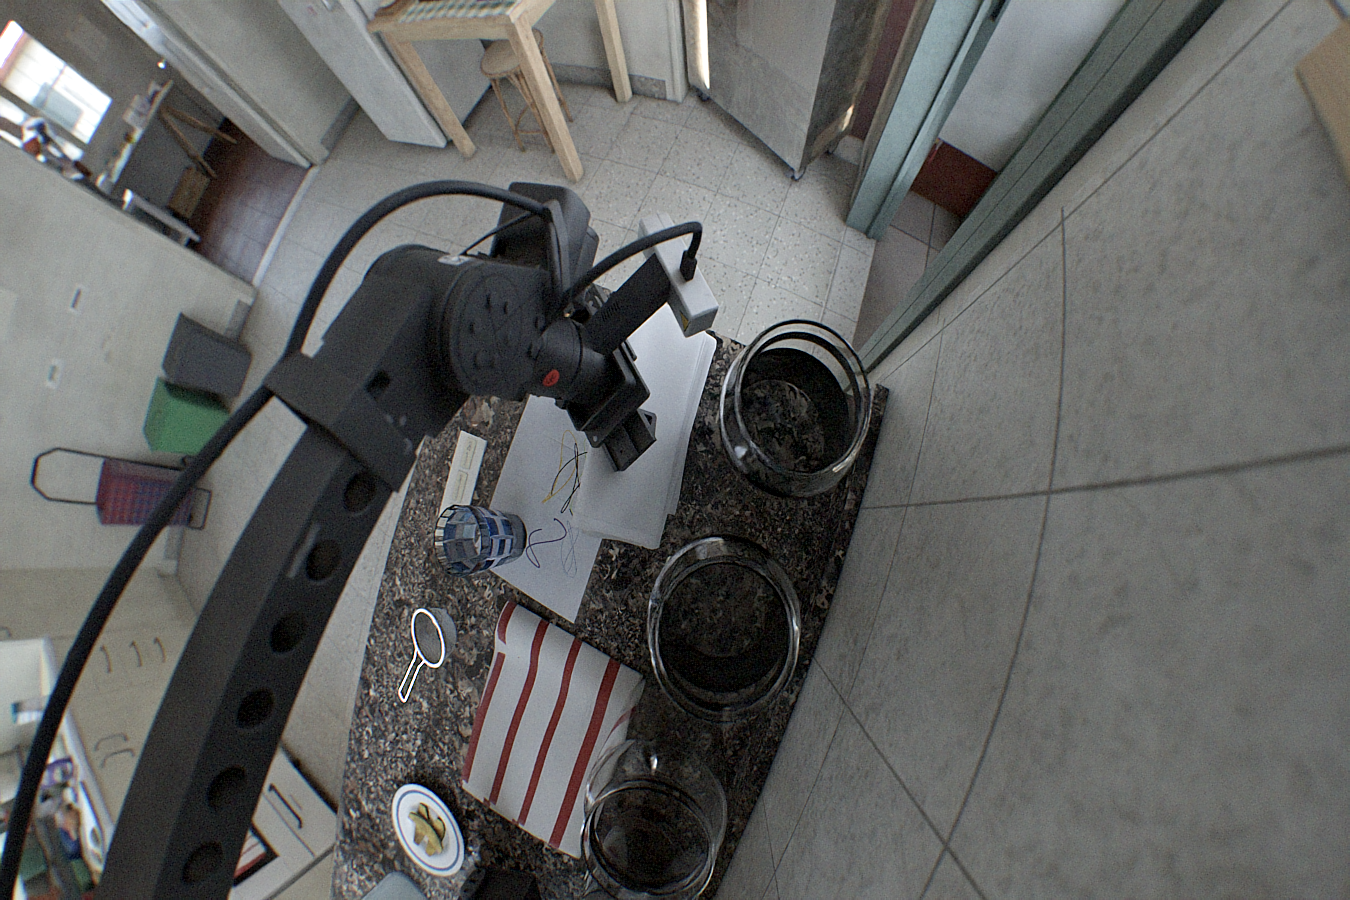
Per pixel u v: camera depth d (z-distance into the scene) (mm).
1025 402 175
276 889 597
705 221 1514
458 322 138
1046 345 166
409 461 140
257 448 1374
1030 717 108
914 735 172
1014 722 114
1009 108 996
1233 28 52
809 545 449
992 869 90
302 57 1268
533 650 406
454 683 418
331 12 783
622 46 1431
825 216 1518
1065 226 162
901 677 208
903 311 420
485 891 329
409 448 138
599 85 1668
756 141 1591
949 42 712
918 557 244
